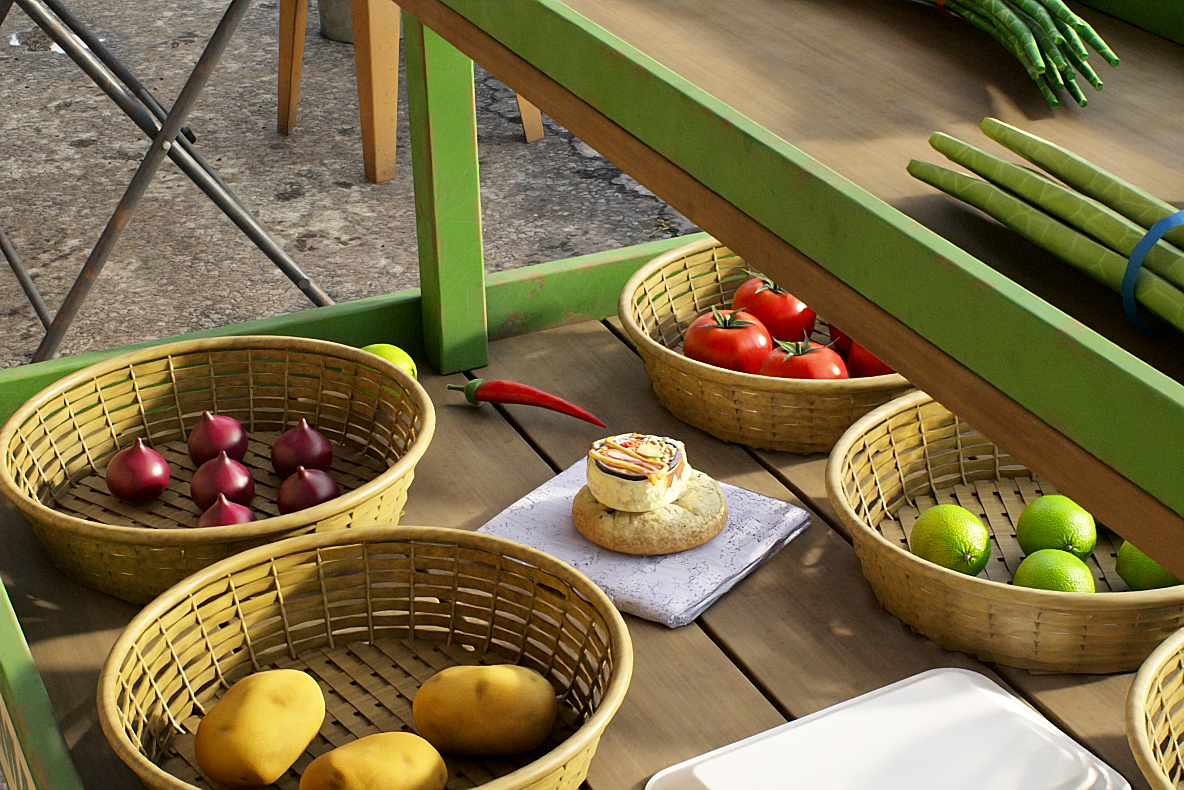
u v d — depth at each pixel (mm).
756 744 1081
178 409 1420
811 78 895
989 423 639
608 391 1478
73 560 1249
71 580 1273
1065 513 1221
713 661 1178
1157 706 1058
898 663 1172
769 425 1379
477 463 1390
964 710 1102
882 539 1168
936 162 803
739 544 1272
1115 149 810
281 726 1071
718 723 1126
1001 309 621
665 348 1391
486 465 1387
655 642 1197
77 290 2817
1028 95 868
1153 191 771
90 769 1105
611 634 1097
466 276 1481
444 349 1497
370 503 1247
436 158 1437
